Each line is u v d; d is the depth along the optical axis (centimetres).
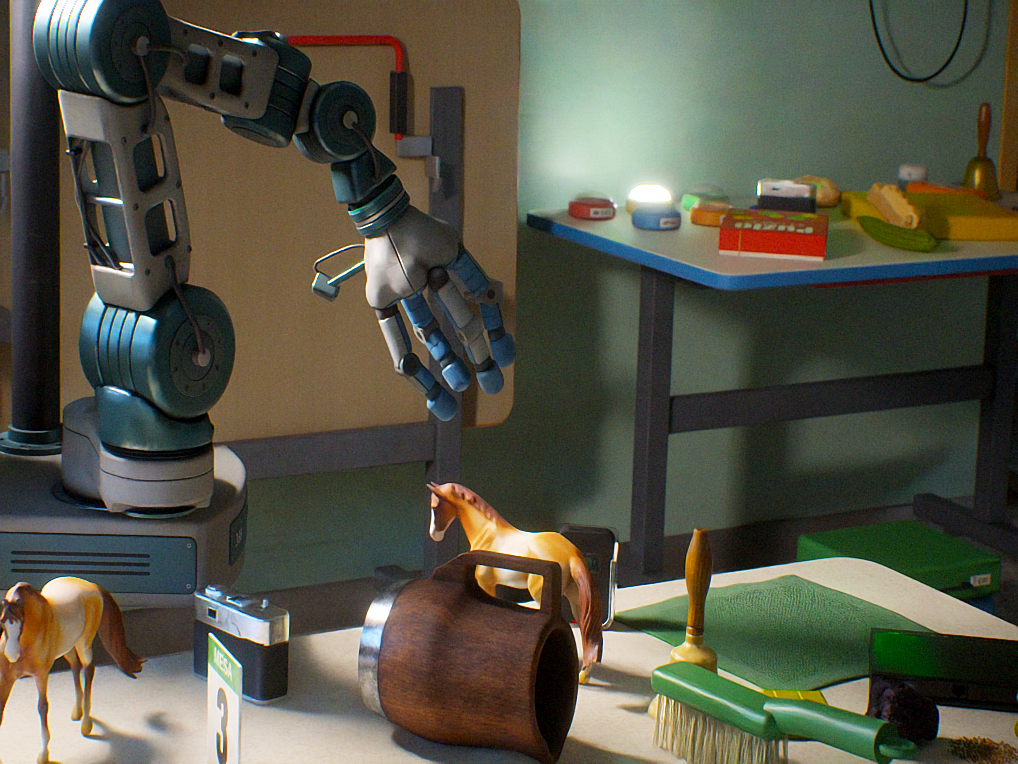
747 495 514.2
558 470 488.3
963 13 514.9
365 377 428.7
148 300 222.0
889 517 534.1
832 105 508.7
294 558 460.5
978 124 506.7
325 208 420.2
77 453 241.4
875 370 526.7
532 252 476.6
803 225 435.0
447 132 429.1
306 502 459.9
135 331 222.6
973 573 462.7
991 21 527.1
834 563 277.1
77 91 217.5
